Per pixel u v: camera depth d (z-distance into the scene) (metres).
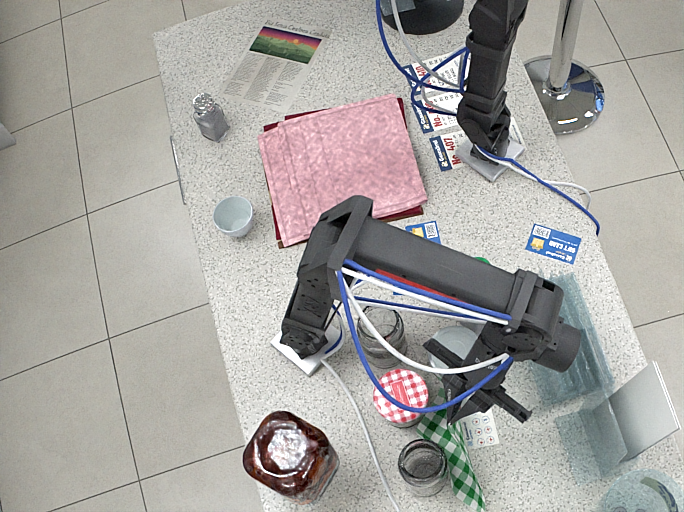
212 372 2.245
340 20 1.395
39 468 2.206
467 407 1.069
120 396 2.236
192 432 2.220
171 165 2.346
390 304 1.159
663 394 1.074
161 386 2.240
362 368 1.291
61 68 2.413
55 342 2.262
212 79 1.376
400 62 1.379
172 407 2.231
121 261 2.299
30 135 2.373
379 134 1.331
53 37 2.436
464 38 1.387
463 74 1.099
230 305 1.308
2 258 2.306
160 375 2.245
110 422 2.225
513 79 1.373
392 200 1.311
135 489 2.196
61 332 2.266
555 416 1.279
